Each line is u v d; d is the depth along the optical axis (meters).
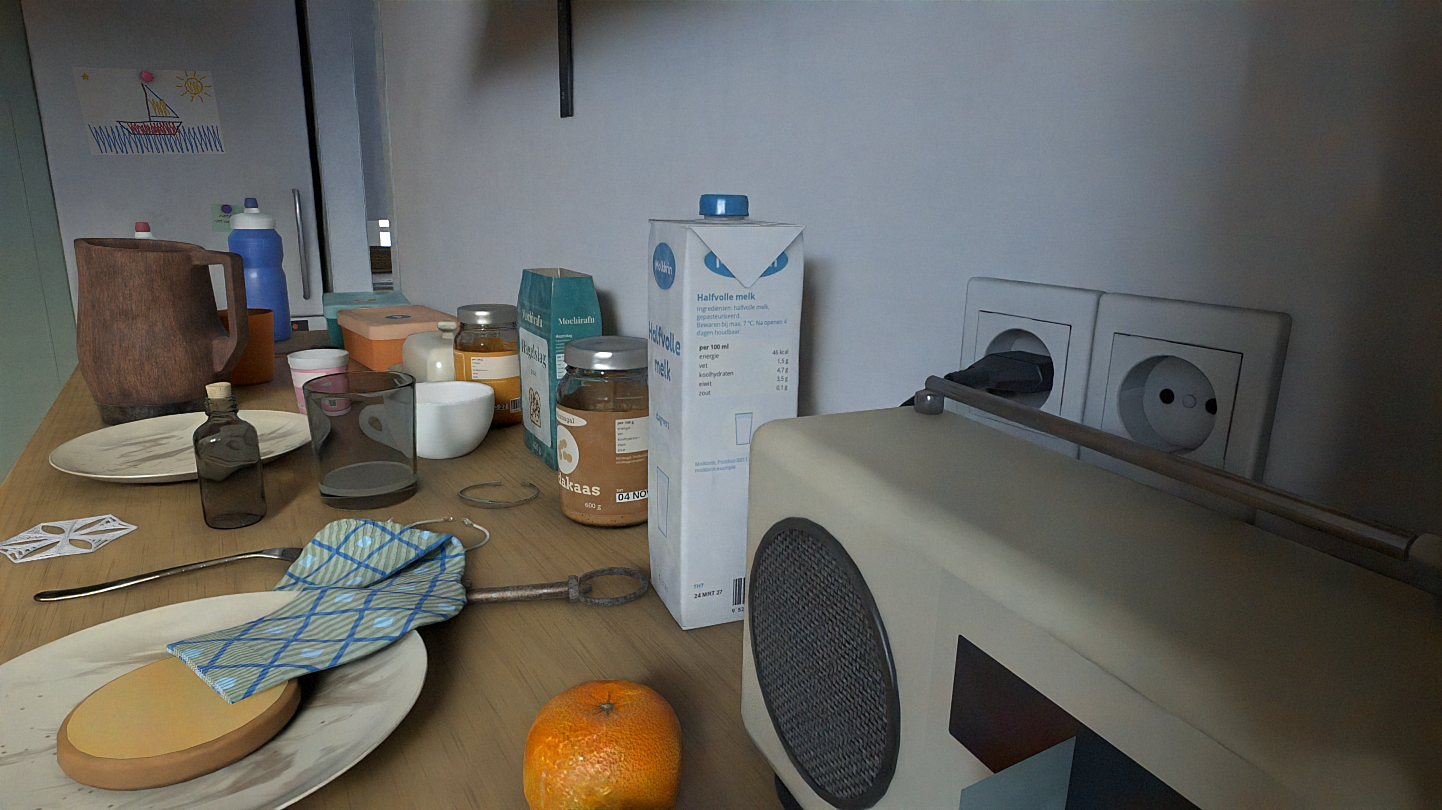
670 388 0.446
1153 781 0.167
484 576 0.524
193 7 2.168
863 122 0.464
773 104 0.533
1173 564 0.206
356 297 1.351
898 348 0.461
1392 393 0.269
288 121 2.335
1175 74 0.316
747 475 0.453
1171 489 0.327
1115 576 0.198
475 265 1.159
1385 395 0.271
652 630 0.464
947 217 0.420
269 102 2.301
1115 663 0.176
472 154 1.111
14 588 0.496
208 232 2.293
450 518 0.611
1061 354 0.362
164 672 0.379
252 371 1.003
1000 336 0.393
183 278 0.816
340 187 2.399
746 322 0.432
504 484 0.688
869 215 0.469
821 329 0.517
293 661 0.384
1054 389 0.367
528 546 0.570
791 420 0.325
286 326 1.303
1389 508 0.273
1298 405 0.293
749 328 0.433
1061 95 0.358
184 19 2.164
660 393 0.464
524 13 0.890
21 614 0.467
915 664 0.238
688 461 0.439
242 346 0.853
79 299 0.801
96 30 2.077
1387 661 0.165
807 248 0.520
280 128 2.328
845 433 0.309
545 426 0.726
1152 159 0.327
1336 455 0.285
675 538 0.459
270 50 2.276
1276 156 0.290
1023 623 0.197
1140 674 0.170
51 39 2.037
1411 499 0.268
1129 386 0.344
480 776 0.346
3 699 0.368
